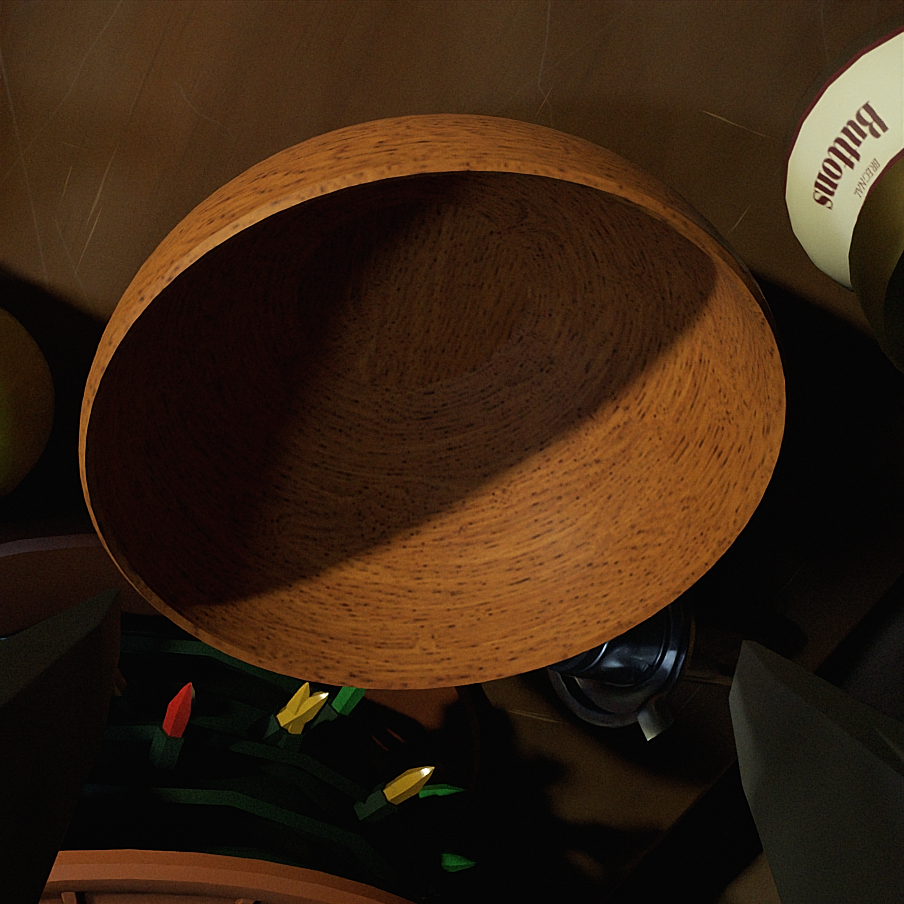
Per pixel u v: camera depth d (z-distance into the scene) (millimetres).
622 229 281
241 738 342
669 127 293
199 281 277
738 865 531
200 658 359
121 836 326
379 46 274
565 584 315
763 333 260
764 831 201
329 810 363
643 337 300
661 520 306
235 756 347
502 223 293
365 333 307
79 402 320
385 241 293
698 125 293
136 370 274
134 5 262
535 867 462
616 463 313
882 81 272
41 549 341
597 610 310
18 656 176
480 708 406
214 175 288
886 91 271
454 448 322
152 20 265
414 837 433
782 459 357
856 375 342
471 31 274
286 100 279
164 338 279
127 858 285
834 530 376
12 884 171
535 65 280
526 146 235
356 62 276
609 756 428
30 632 186
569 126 290
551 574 317
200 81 274
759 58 285
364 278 298
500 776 428
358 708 390
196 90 275
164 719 331
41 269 297
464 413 320
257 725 346
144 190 288
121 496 277
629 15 276
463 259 298
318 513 317
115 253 297
